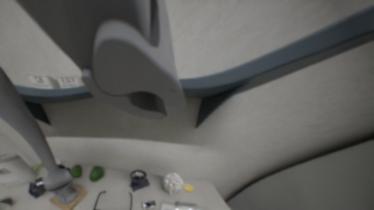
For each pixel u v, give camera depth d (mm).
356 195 325
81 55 69
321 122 333
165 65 72
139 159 563
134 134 492
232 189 517
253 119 337
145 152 531
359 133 343
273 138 360
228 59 282
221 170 470
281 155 386
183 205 378
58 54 369
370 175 320
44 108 518
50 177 320
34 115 485
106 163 635
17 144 784
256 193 431
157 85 83
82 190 455
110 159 610
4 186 489
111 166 638
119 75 74
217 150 421
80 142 595
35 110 488
